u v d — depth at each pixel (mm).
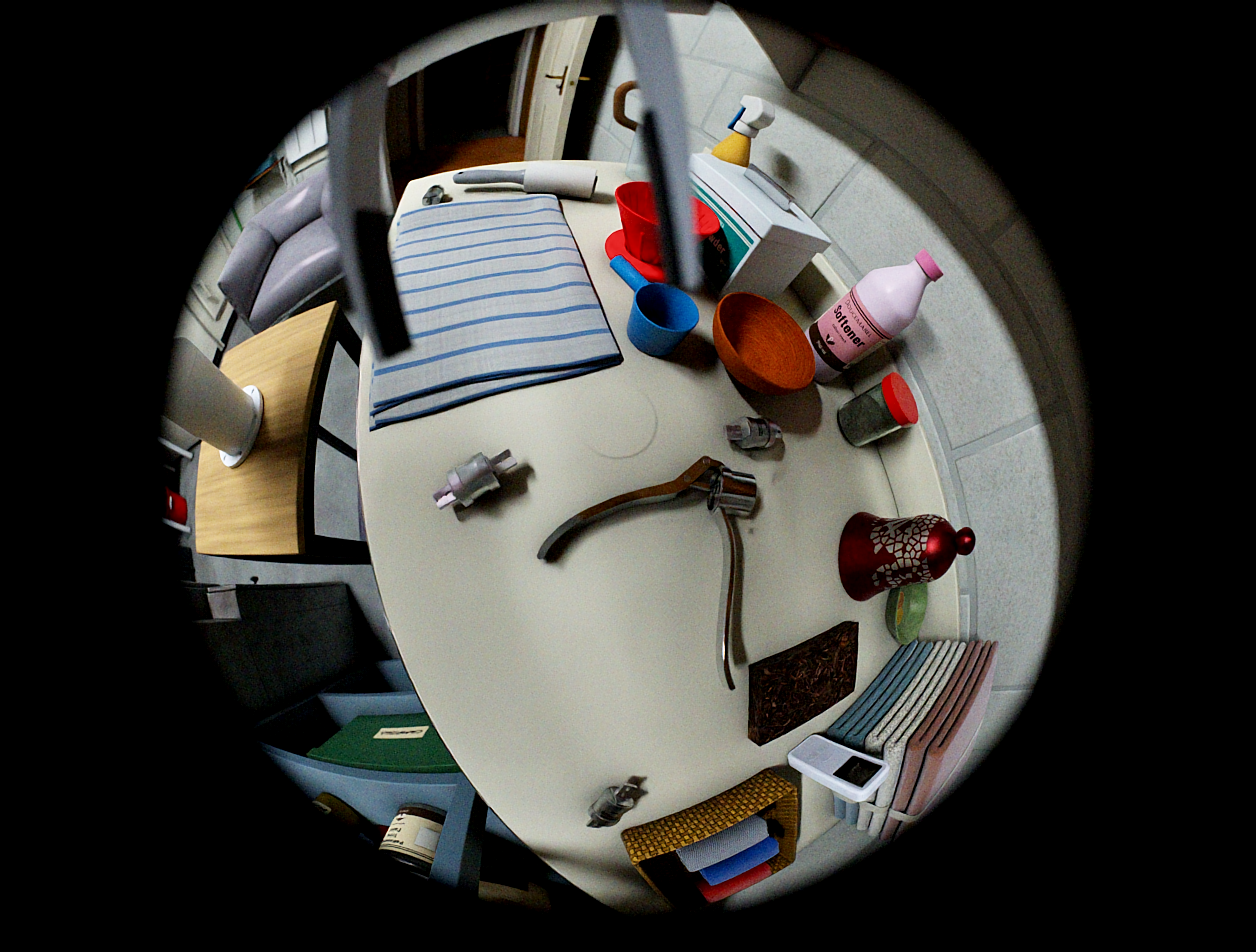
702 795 170
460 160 1686
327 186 508
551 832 127
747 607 241
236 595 238
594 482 242
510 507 220
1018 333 121
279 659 296
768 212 232
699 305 333
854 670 224
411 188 302
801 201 334
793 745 204
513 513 220
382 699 406
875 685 235
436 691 160
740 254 282
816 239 253
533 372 253
